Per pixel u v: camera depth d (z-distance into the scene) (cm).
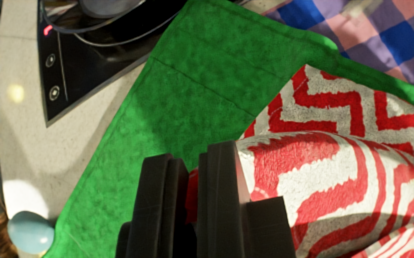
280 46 33.5
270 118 30.2
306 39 30.7
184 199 6.5
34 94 48.2
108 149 39.3
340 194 13.0
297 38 32.1
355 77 30.2
